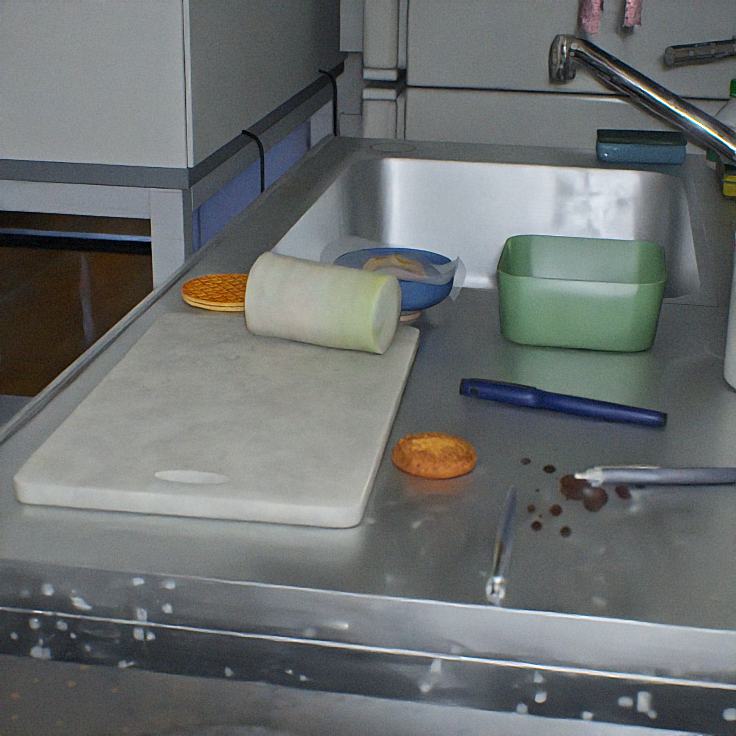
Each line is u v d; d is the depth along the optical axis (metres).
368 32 1.899
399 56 1.913
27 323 3.762
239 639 0.720
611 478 0.820
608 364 1.021
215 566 0.724
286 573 0.718
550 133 1.900
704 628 0.673
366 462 0.819
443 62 1.893
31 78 1.416
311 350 1.002
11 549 0.738
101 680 0.691
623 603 0.694
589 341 1.045
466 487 0.819
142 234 4.654
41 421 0.904
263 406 0.899
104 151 1.428
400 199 1.723
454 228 1.722
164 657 0.732
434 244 1.733
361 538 0.756
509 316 1.052
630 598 0.699
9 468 0.834
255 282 0.995
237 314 1.119
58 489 0.782
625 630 0.679
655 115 1.867
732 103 1.654
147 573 0.717
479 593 0.701
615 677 0.689
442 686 0.708
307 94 1.963
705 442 0.887
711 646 0.674
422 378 0.988
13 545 0.742
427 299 1.085
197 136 1.431
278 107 1.797
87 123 1.421
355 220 1.699
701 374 1.004
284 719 0.662
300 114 1.974
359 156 1.711
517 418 0.921
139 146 1.420
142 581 0.719
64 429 0.858
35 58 1.408
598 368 1.013
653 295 1.026
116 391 0.920
